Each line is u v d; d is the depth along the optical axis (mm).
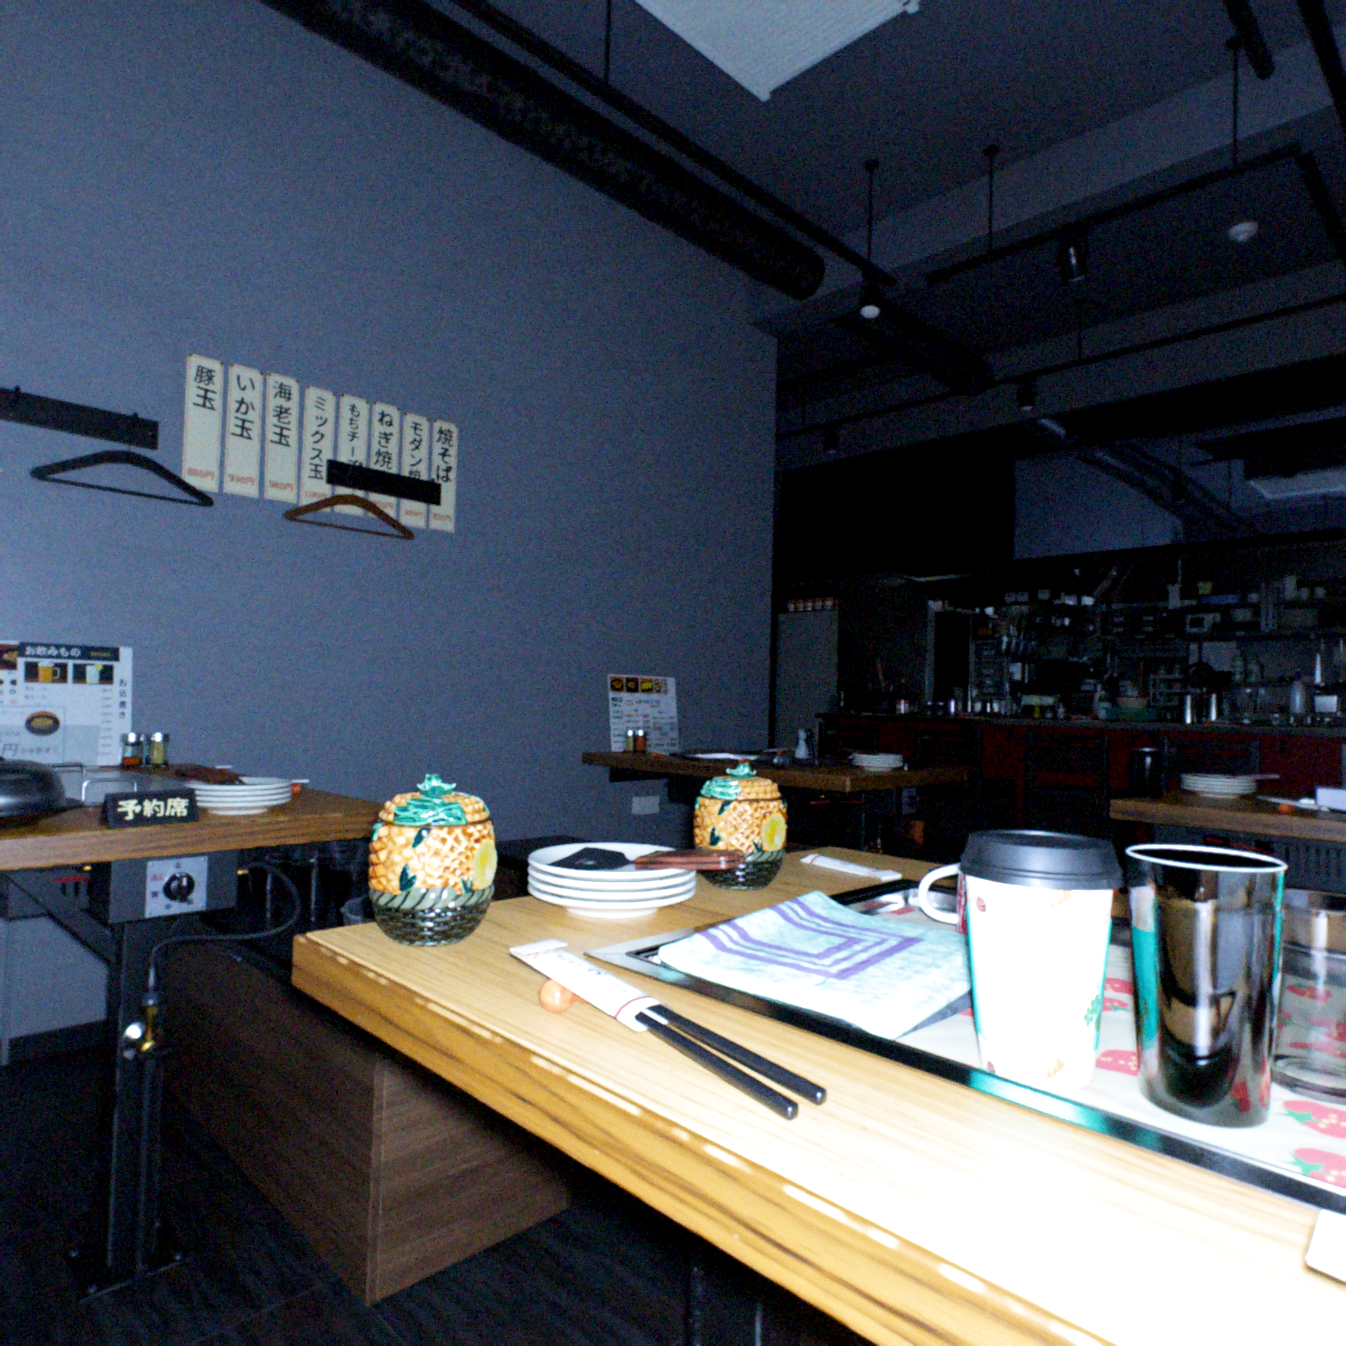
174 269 2336
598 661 3369
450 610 2917
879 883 983
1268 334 3900
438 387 2889
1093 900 484
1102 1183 367
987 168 3165
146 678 2286
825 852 1183
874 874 1011
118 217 2245
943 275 3150
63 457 2160
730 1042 474
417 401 2835
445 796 704
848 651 5536
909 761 2880
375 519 2733
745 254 3416
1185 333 3814
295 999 1500
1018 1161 383
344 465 2646
